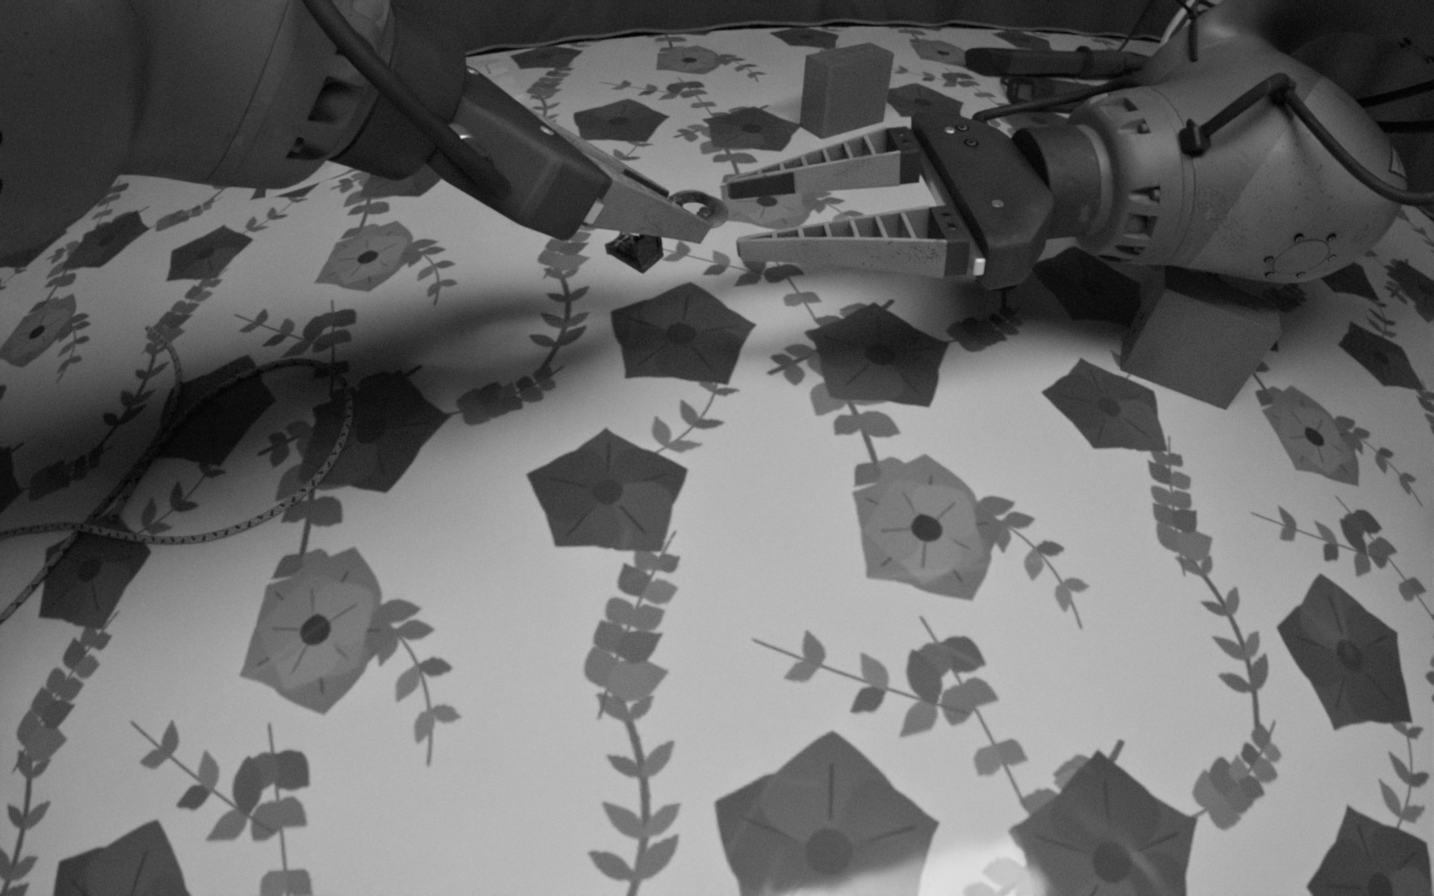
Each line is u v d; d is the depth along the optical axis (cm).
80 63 11.8
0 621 32.8
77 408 44.2
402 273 52.7
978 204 33.6
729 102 70.7
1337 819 26.6
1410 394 45.4
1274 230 31.8
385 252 54.5
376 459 41.3
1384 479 39.9
